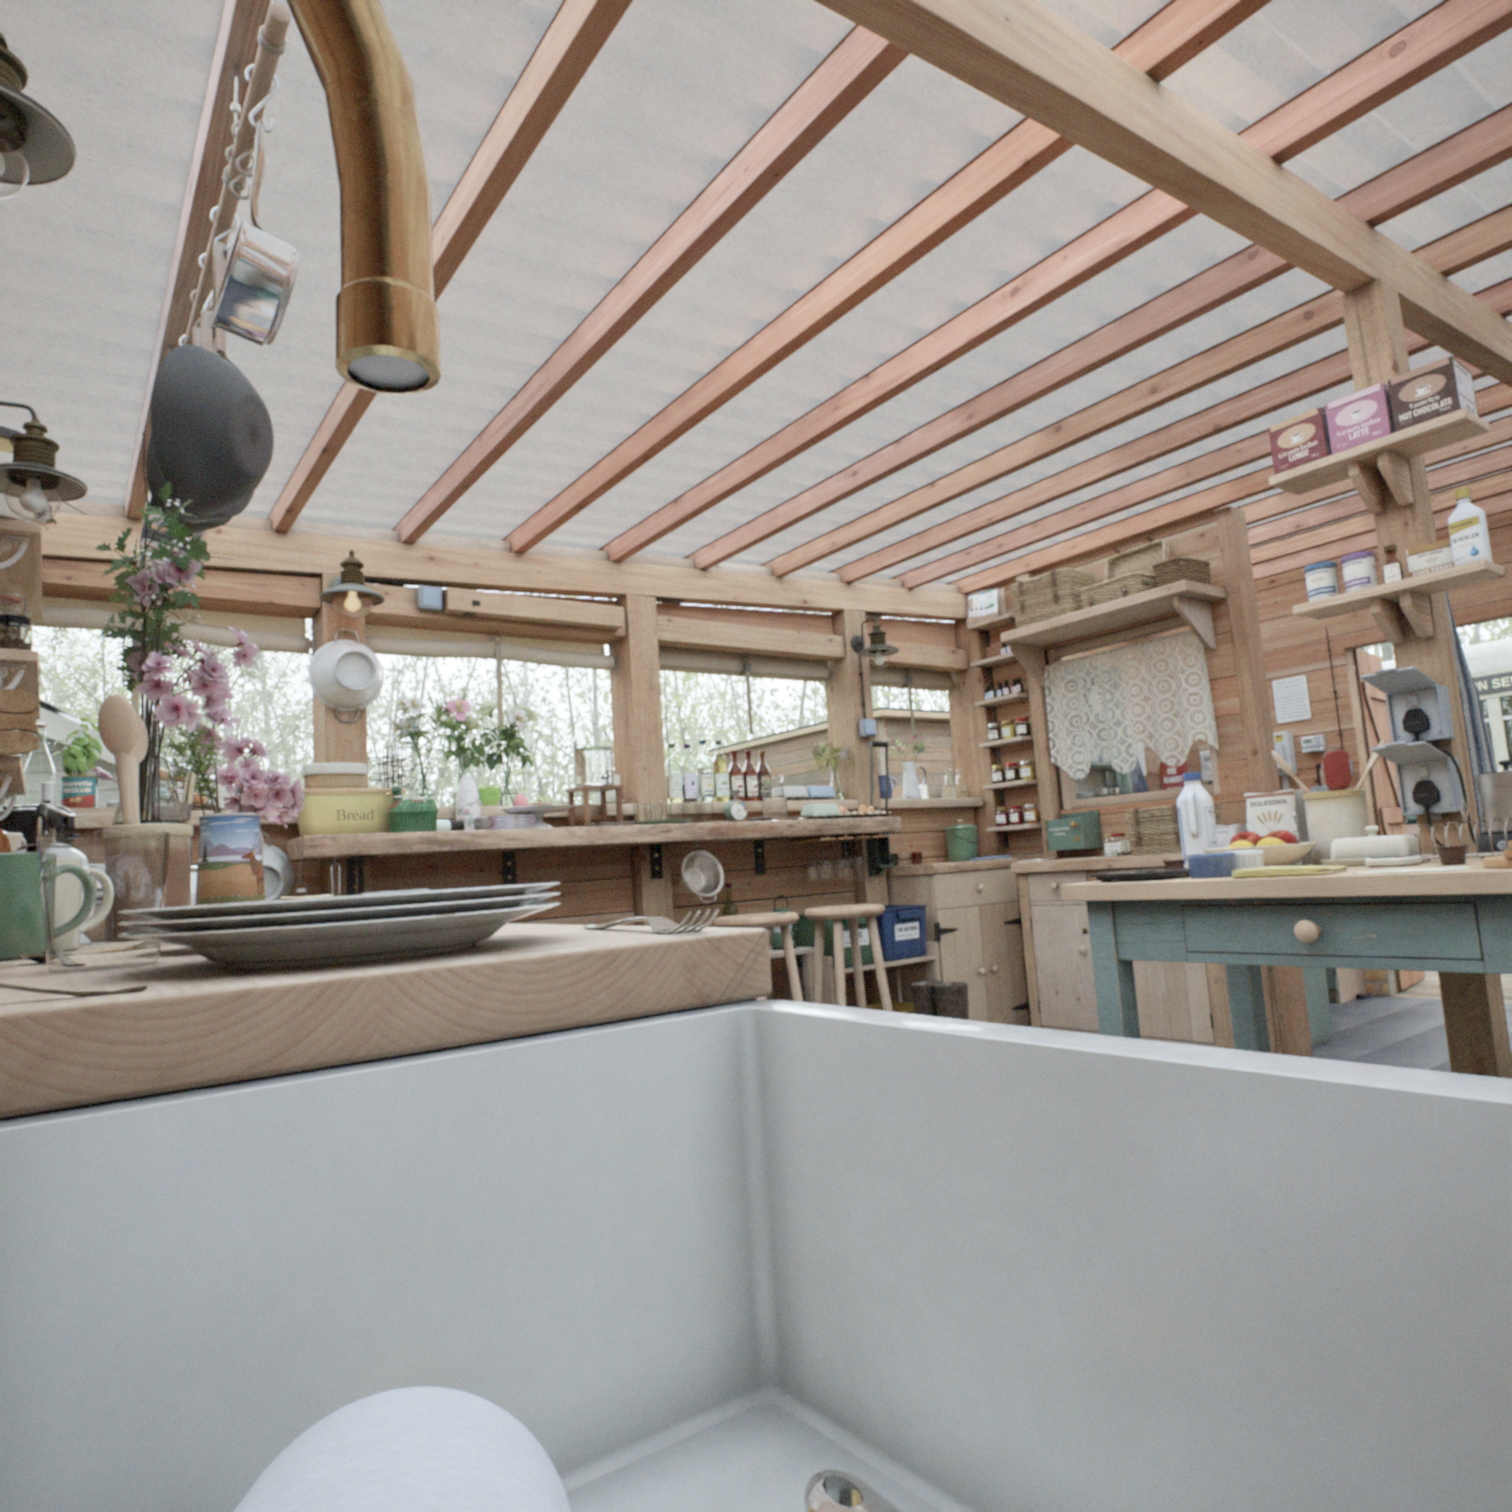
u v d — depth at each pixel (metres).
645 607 4.317
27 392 2.552
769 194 2.101
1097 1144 0.406
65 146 1.279
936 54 1.433
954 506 4.296
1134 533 4.697
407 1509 0.225
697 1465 0.510
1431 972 6.266
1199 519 4.499
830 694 5.093
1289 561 5.845
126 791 1.208
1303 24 1.746
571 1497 0.490
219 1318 0.425
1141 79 1.688
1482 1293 0.295
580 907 4.038
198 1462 0.412
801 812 4.486
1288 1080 0.344
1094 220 2.299
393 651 3.764
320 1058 0.477
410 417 2.912
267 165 1.828
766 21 1.626
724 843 4.497
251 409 1.489
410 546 3.734
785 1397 0.566
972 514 4.353
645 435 3.117
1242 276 2.465
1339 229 2.128
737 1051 0.599
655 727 4.266
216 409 1.424
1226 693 4.386
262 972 0.540
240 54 1.464
